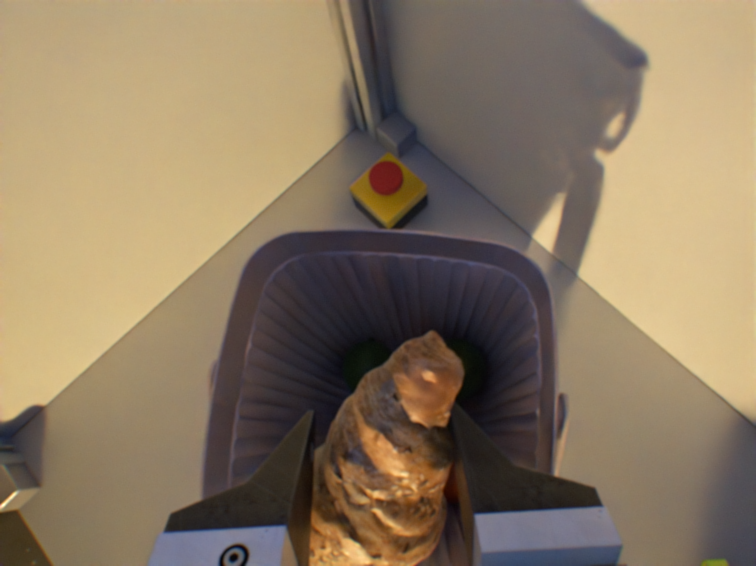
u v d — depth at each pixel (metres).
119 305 0.611
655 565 0.529
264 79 0.521
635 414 0.569
